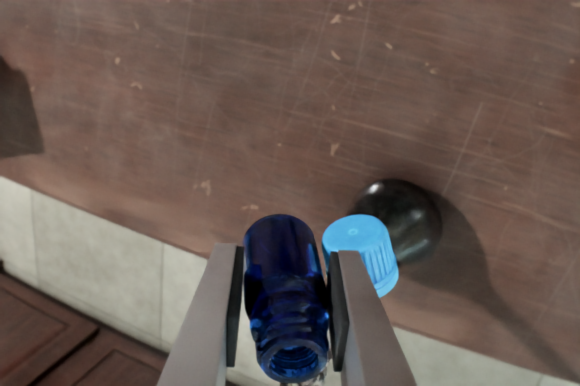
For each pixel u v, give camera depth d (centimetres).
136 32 48.1
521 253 41.0
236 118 47.0
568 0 33.8
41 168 58.9
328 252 15.8
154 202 53.7
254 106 46.0
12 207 202.8
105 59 50.5
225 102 46.9
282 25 42.7
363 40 40.6
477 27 37.0
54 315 191.0
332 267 14.5
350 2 40.0
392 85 40.8
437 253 43.8
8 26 54.3
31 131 57.7
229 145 48.2
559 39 34.9
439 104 39.9
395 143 42.3
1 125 59.6
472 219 41.7
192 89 47.8
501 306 43.0
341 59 41.7
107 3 48.4
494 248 41.7
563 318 41.1
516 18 35.6
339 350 12.6
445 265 43.9
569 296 40.4
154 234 55.1
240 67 45.3
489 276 42.6
